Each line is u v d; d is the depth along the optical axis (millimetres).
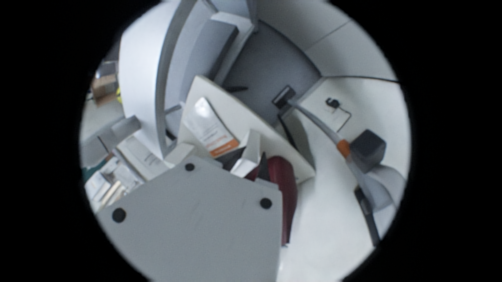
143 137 336
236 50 471
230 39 375
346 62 195
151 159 810
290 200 158
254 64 620
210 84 162
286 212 135
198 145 275
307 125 478
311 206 223
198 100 186
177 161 206
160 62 132
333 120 315
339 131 266
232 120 206
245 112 190
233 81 741
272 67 611
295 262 115
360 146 77
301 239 166
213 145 244
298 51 465
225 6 241
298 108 484
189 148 254
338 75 332
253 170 266
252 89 765
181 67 662
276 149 234
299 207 257
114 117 761
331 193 191
